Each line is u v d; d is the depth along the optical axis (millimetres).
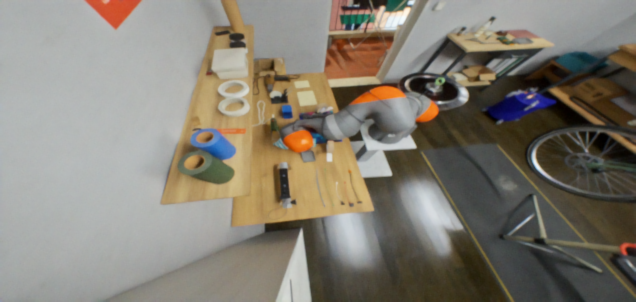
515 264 1362
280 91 1419
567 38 2163
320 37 1803
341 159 1074
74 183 297
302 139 739
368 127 1316
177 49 647
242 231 1013
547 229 1502
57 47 302
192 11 806
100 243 321
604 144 2002
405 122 591
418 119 873
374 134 1226
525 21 1882
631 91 2015
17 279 226
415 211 1581
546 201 1634
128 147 402
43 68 280
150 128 472
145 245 408
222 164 436
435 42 2011
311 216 890
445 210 1588
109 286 325
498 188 1701
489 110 2197
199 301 264
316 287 1281
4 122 235
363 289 1276
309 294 1197
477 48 1736
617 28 2042
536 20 1885
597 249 975
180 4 713
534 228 1505
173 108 576
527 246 1430
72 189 294
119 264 348
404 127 604
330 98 1376
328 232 1482
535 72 2536
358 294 1260
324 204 923
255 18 1566
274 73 1613
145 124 458
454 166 1831
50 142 276
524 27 1951
